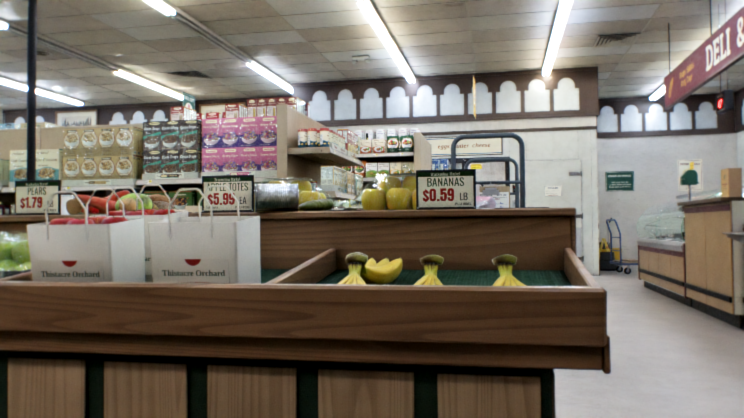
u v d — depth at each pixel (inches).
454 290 42.09
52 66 428.05
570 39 376.26
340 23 343.00
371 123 471.35
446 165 285.92
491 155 454.80
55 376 53.41
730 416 116.71
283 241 66.41
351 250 64.94
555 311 40.92
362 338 43.60
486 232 62.32
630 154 549.51
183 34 360.00
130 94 520.17
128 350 49.02
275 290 44.55
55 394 53.36
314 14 328.03
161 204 82.19
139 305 46.73
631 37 371.27
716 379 144.40
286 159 186.12
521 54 408.42
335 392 48.62
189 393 51.32
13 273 55.86
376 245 64.45
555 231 61.03
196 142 198.31
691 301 269.18
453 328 42.30
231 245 48.32
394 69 444.93
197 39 369.64
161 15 327.35
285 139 186.34
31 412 53.77
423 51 399.31
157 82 475.62
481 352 43.75
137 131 203.67
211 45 382.03
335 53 402.40
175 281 49.51
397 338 43.11
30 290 48.44
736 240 210.73
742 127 518.39
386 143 310.57
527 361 43.13
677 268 280.84
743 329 211.65
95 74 451.28
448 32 359.92
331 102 478.42
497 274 59.52
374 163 295.06
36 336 50.65
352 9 320.99
